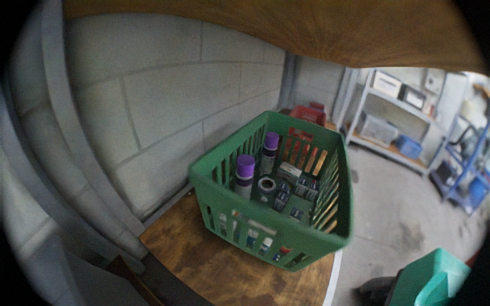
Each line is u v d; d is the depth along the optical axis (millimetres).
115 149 254
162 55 278
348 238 149
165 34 254
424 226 436
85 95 157
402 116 1086
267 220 193
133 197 328
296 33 339
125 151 280
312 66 1444
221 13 226
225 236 336
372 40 178
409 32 74
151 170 371
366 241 484
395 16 66
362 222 579
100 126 207
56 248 57
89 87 159
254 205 198
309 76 1521
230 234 307
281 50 957
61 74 83
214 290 235
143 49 228
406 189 754
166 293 303
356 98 1346
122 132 260
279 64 1019
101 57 156
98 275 109
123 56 197
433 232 365
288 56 1079
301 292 232
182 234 348
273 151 518
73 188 164
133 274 216
